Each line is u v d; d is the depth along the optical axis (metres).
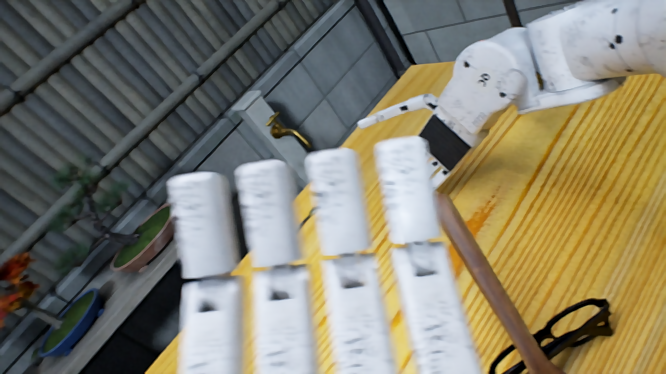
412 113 0.916
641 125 0.565
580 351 0.419
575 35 0.389
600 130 0.599
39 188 1.222
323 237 0.116
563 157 0.603
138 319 1.428
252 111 1.361
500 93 0.466
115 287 1.126
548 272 0.497
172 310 1.501
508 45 0.445
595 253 0.480
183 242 0.115
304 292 0.113
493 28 1.507
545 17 0.440
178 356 0.777
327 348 0.600
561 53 0.417
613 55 0.353
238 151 1.585
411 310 0.107
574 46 0.395
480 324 0.499
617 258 0.462
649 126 0.557
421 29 1.718
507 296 0.417
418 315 0.105
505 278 0.523
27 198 1.205
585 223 0.513
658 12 0.293
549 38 0.419
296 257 0.115
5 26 1.122
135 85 1.357
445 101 0.516
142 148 1.397
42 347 1.028
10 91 1.136
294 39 1.706
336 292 0.111
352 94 1.899
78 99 1.256
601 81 0.413
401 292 0.112
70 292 1.272
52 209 1.240
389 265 0.646
